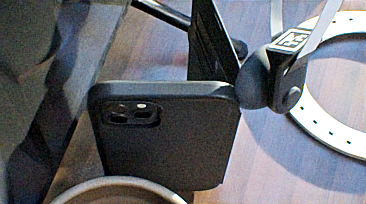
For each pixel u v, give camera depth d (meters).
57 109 0.377
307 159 0.492
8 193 0.338
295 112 0.500
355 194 0.481
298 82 0.333
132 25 0.541
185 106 0.340
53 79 0.353
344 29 0.534
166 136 0.378
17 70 0.298
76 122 0.429
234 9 0.550
